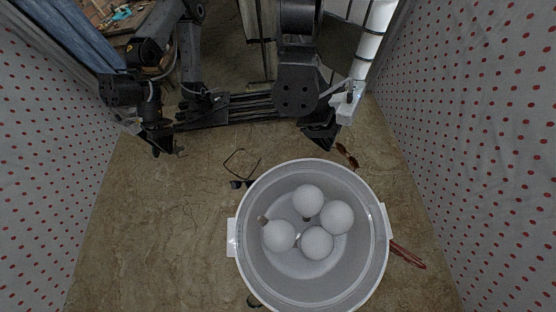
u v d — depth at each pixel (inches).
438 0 14.67
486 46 11.60
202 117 25.88
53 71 16.81
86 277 16.37
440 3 14.55
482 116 12.83
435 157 18.47
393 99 24.88
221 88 82.10
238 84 83.19
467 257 14.90
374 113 28.09
